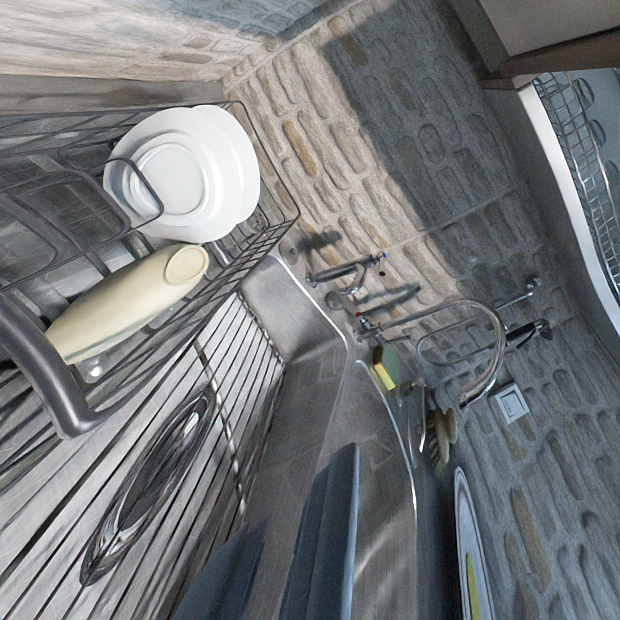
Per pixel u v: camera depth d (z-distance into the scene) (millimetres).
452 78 725
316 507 58
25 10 301
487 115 735
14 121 346
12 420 293
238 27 542
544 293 780
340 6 714
